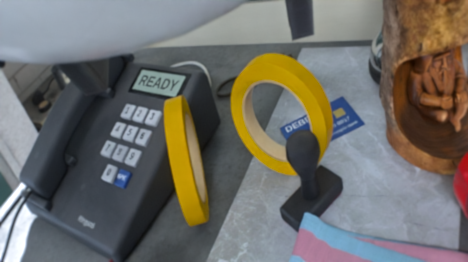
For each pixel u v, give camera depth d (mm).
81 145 529
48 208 490
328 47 587
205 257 409
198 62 681
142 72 544
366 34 589
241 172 475
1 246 517
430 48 331
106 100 552
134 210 436
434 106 391
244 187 452
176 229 446
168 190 471
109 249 423
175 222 453
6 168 1588
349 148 443
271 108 538
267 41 671
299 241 365
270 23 650
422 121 409
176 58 714
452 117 392
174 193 485
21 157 1640
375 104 477
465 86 412
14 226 536
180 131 378
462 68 389
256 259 385
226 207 445
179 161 373
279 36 656
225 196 457
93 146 517
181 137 376
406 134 394
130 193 448
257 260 384
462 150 378
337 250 360
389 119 404
